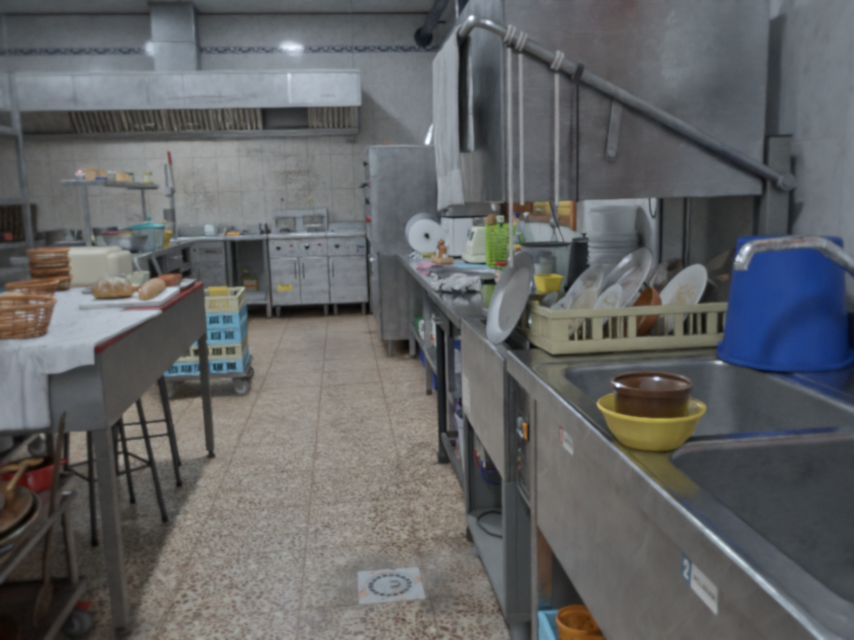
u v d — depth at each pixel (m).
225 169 8.316
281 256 7.789
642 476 1.000
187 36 7.616
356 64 8.295
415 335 5.279
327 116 8.168
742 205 1.980
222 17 8.066
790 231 1.945
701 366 1.673
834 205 1.767
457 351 3.888
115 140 8.141
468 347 2.373
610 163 1.814
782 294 1.524
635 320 1.745
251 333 7.094
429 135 5.728
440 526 2.844
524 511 1.923
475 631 2.154
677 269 2.033
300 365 5.667
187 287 3.305
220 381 5.236
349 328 7.211
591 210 2.910
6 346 2.028
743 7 1.790
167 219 6.347
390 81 8.363
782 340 1.529
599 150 1.806
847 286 1.734
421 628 2.177
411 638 2.129
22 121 7.813
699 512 0.886
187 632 2.191
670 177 1.836
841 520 1.166
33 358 1.998
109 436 2.091
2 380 2.006
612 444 1.120
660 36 1.779
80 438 4.046
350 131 8.300
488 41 1.873
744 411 1.630
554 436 1.487
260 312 8.406
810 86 1.835
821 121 1.800
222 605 2.332
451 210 5.055
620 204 3.114
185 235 8.192
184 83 7.144
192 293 3.302
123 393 2.228
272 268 7.789
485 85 1.935
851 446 1.151
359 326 7.307
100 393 2.051
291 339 6.731
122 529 2.898
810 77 1.834
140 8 7.773
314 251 7.818
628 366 1.656
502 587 2.100
